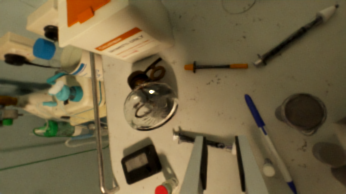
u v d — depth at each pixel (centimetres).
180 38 33.4
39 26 42.4
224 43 29.6
